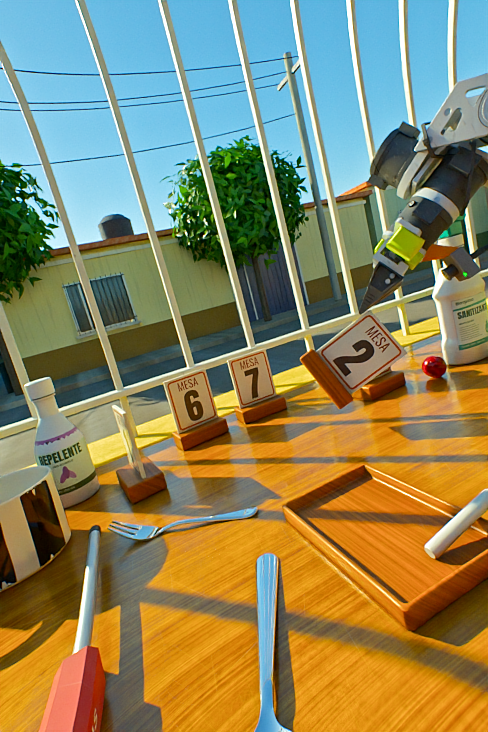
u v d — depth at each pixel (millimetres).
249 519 389
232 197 9750
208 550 359
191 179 10446
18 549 385
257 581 302
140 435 748
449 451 418
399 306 988
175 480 517
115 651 282
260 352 675
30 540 392
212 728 222
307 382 810
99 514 482
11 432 658
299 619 265
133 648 280
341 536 325
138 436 745
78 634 271
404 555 290
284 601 282
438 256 477
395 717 207
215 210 786
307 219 10639
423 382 638
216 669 248
